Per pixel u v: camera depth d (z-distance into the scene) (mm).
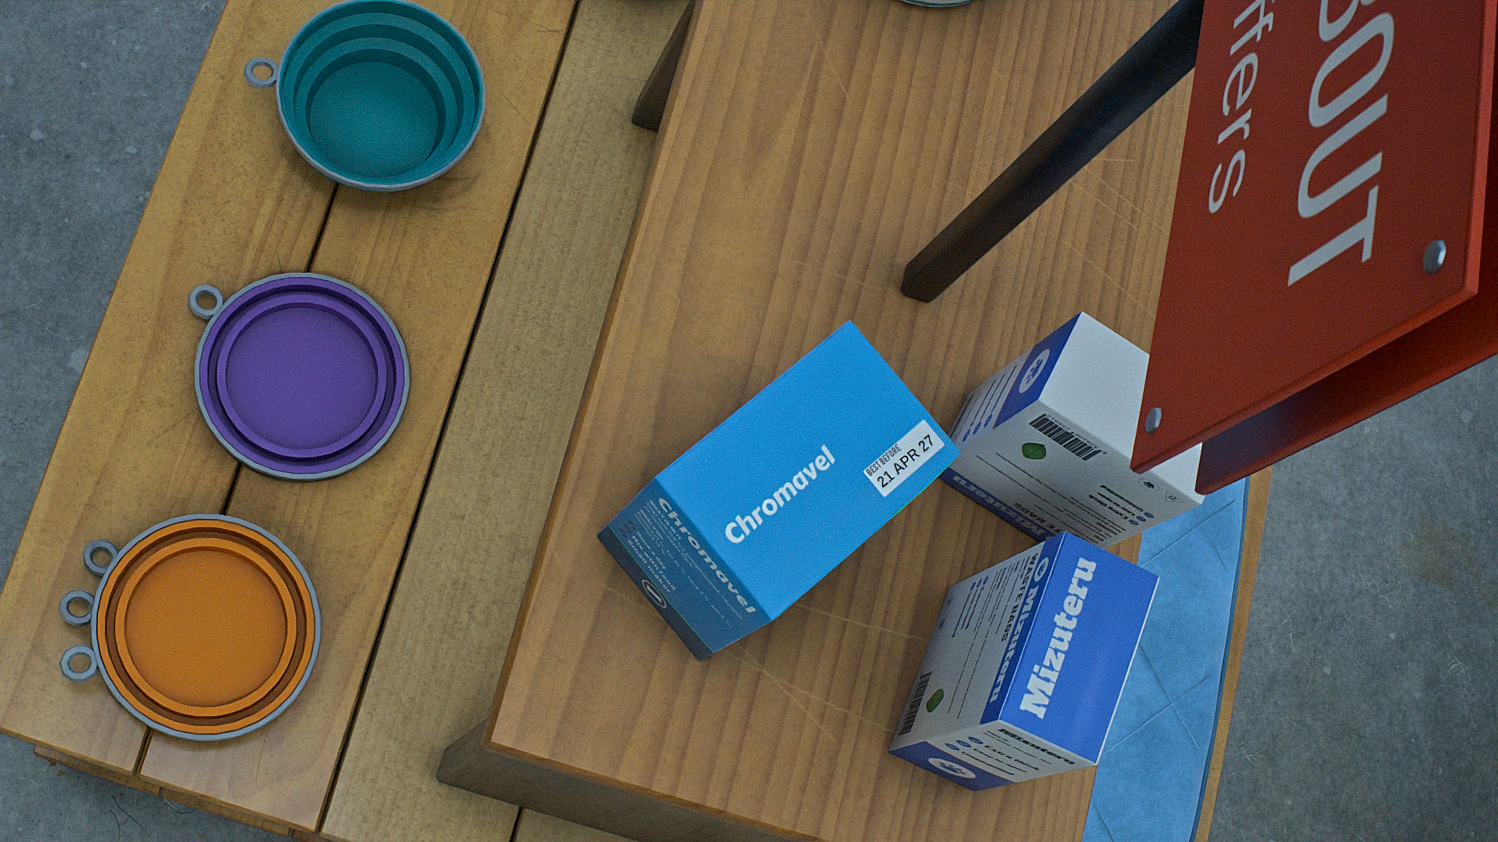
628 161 1282
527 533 1191
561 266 1251
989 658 726
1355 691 1905
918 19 913
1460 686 1928
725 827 971
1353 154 448
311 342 1201
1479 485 2009
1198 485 527
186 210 1218
